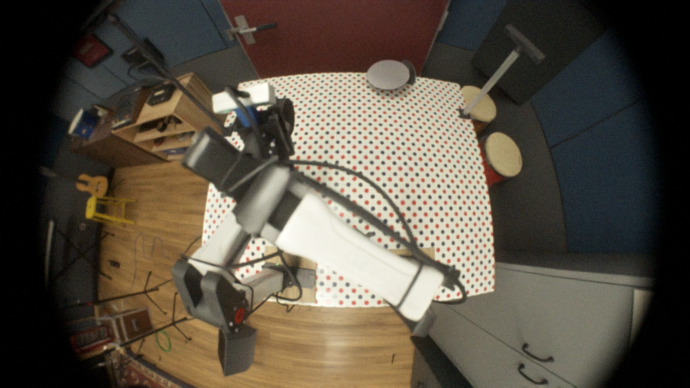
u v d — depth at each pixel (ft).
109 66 1.871
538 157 2.390
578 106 1.452
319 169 2.239
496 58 2.374
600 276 0.680
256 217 0.512
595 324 0.602
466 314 2.525
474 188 2.188
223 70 3.189
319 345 4.029
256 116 0.720
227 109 0.635
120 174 5.234
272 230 0.514
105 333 2.211
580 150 1.544
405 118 2.423
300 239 0.524
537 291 1.306
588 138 1.387
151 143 4.224
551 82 1.825
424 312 0.541
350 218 2.102
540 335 1.097
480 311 2.194
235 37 2.266
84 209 3.719
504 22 1.765
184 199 4.951
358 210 0.503
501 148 2.696
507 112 3.060
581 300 0.794
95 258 4.038
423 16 2.012
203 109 1.771
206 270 0.635
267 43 2.539
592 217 1.375
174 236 4.650
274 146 0.833
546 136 2.161
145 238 4.591
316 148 2.307
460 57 2.845
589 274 0.781
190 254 4.534
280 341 4.028
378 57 2.952
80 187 3.304
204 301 0.654
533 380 0.890
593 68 1.052
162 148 4.257
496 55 2.330
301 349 3.987
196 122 3.473
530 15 1.370
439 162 2.268
